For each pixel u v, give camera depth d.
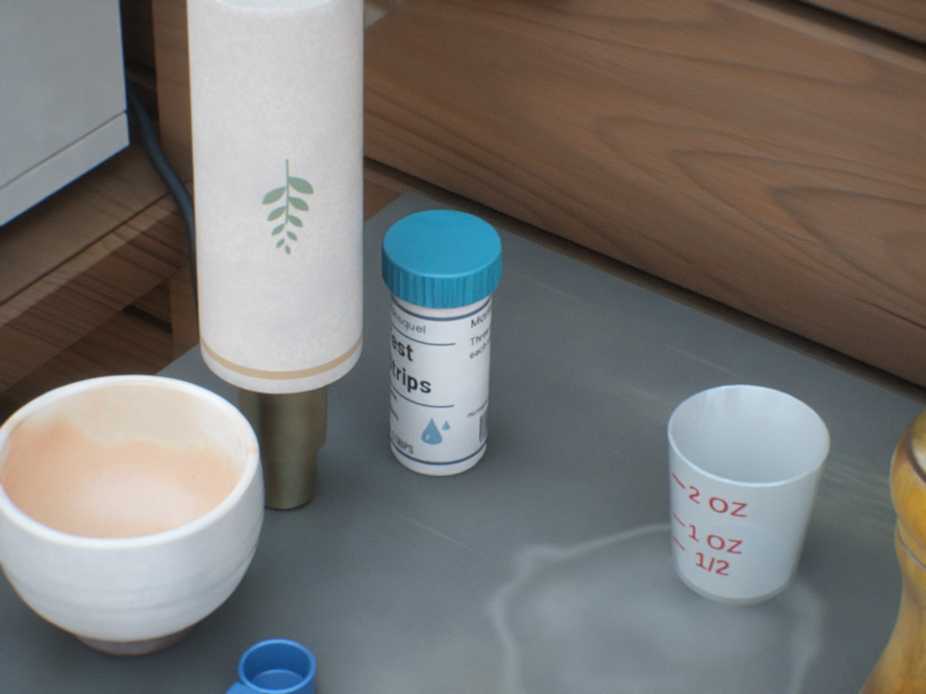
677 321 0.982
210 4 0.758
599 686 0.819
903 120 0.902
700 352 0.966
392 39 1.036
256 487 0.800
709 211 0.978
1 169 1.024
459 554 0.870
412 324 0.865
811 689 0.820
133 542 0.769
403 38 1.032
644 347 0.968
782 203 0.955
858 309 0.958
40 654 0.826
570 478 0.904
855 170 0.926
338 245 0.812
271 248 0.802
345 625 0.840
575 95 0.991
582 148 1.002
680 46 0.947
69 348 1.283
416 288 0.850
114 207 1.074
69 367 1.292
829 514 0.891
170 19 1.051
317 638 0.835
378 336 0.971
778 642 0.838
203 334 0.842
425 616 0.844
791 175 0.945
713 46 0.937
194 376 0.948
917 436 0.690
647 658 0.830
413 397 0.884
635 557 0.871
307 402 0.857
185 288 1.135
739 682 0.822
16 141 1.025
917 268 0.931
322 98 0.775
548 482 0.902
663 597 0.854
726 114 0.950
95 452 0.848
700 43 0.940
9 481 0.821
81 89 1.048
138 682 0.816
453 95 1.031
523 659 0.829
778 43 0.919
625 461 0.912
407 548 0.872
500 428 0.926
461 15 1.006
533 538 0.877
